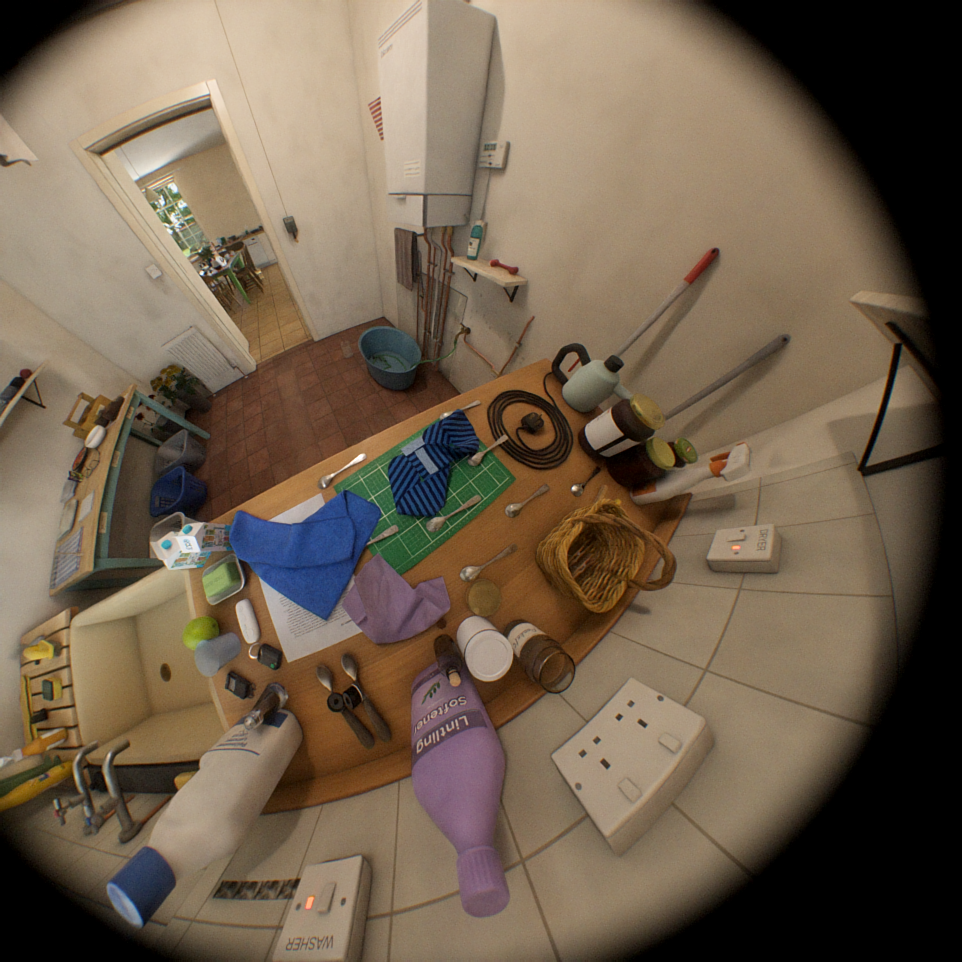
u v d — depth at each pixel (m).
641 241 0.277
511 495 0.381
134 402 0.881
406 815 0.099
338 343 2.036
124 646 0.343
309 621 0.297
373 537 0.359
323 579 0.326
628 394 0.340
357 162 0.860
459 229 0.758
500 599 0.292
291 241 1.168
